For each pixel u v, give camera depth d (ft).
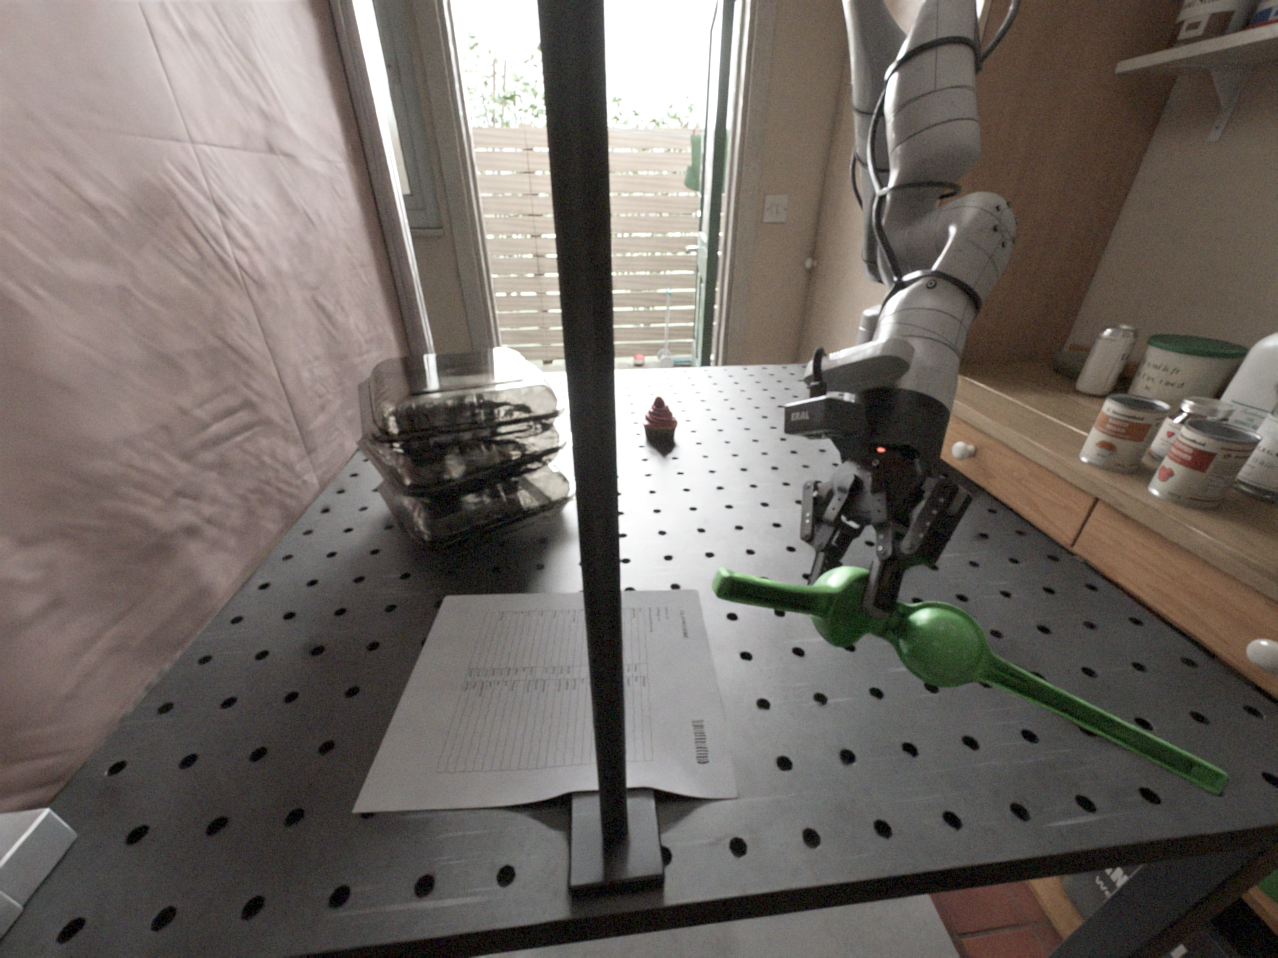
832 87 4.966
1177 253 3.597
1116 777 1.213
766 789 1.191
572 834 1.074
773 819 1.134
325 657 1.538
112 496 1.365
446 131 4.749
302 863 1.063
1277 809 1.148
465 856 1.073
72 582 1.263
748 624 1.649
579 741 1.295
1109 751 1.269
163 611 1.510
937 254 1.385
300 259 2.351
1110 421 2.604
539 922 0.975
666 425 2.817
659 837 1.071
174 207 1.620
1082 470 2.687
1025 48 3.344
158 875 1.045
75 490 1.274
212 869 1.054
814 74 4.897
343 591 1.794
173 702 1.403
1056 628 1.629
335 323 2.624
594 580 0.699
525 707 1.383
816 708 1.379
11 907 0.973
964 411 3.505
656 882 1.018
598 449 0.598
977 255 1.305
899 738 1.302
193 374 1.679
